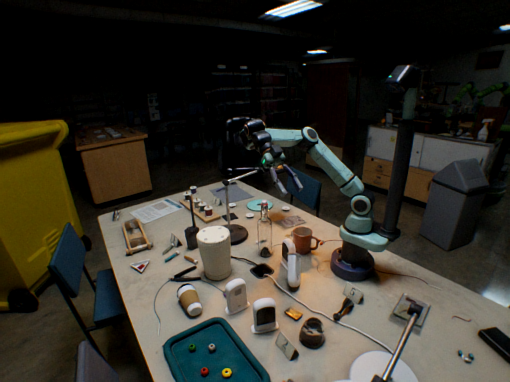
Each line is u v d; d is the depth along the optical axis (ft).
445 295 2.610
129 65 26.280
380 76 31.274
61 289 3.137
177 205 5.130
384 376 1.117
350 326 2.349
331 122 12.831
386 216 2.715
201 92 32.559
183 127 30.788
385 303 2.602
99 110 25.780
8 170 4.891
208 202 5.238
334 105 12.371
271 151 2.079
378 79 31.633
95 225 9.363
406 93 2.203
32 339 4.733
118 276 3.143
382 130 10.362
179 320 2.516
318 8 15.085
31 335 4.818
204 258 2.964
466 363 1.907
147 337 2.305
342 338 2.250
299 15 16.735
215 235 2.971
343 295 2.772
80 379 1.665
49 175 6.077
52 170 6.189
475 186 6.312
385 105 32.001
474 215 6.826
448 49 24.135
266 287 2.963
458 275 6.107
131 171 10.995
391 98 31.027
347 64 11.062
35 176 5.606
